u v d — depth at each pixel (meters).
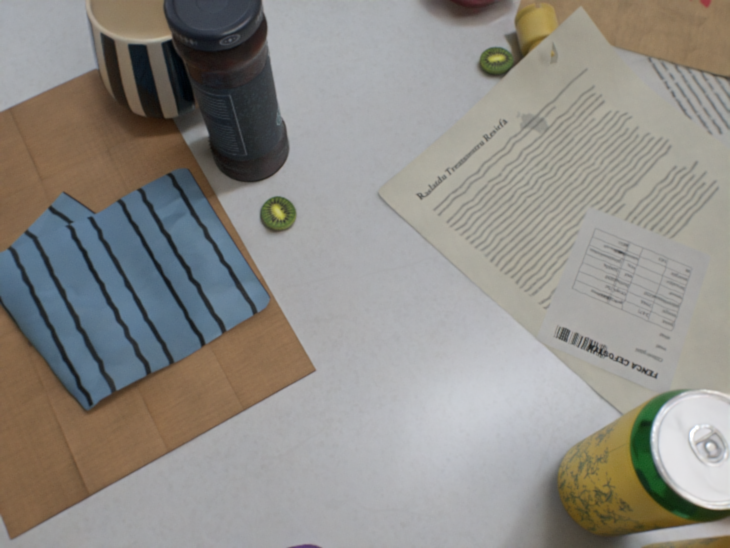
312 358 0.470
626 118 0.539
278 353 0.468
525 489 0.438
